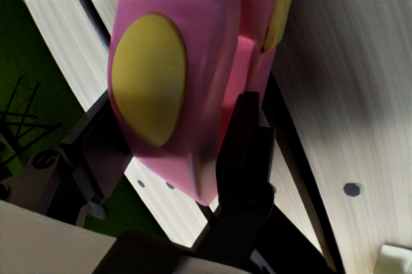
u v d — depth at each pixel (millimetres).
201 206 212
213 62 74
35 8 199
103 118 106
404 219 115
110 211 2897
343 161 121
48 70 1992
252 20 84
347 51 95
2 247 51
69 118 2234
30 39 1951
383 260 131
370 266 144
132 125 99
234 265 61
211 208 203
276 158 143
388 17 80
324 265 64
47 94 2265
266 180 86
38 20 205
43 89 2265
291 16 101
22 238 52
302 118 122
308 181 148
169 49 76
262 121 136
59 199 97
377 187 117
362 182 120
